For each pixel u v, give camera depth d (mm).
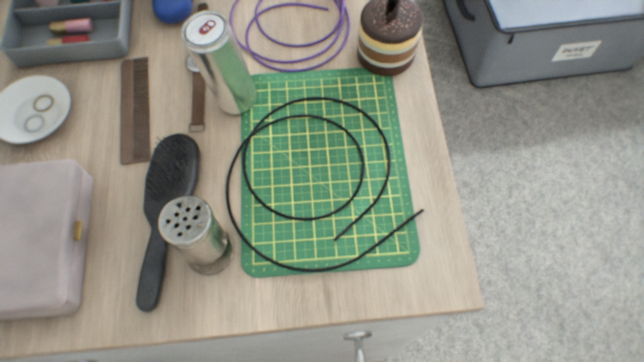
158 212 600
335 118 676
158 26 747
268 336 602
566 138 1527
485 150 1508
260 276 582
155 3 723
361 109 677
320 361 1045
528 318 1295
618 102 1586
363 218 614
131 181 637
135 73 706
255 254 593
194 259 531
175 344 581
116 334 556
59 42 706
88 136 665
